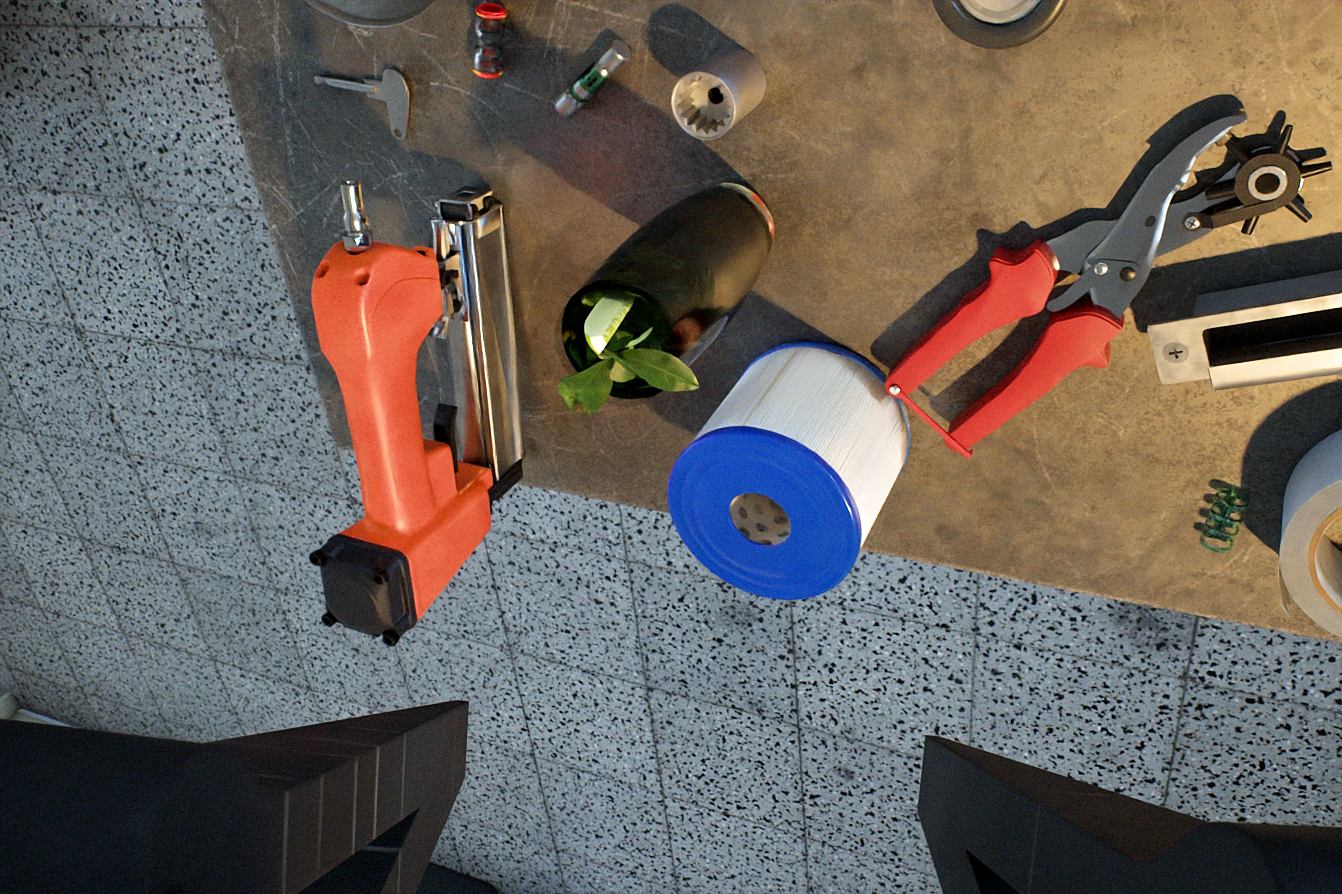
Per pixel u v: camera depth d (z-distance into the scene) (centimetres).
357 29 70.0
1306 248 54.3
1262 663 165.5
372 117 73.0
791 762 218.9
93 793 7.8
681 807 240.5
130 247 221.1
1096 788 12.3
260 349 220.7
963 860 13.3
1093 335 58.8
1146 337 59.7
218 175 201.4
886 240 62.9
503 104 68.5
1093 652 176.7
